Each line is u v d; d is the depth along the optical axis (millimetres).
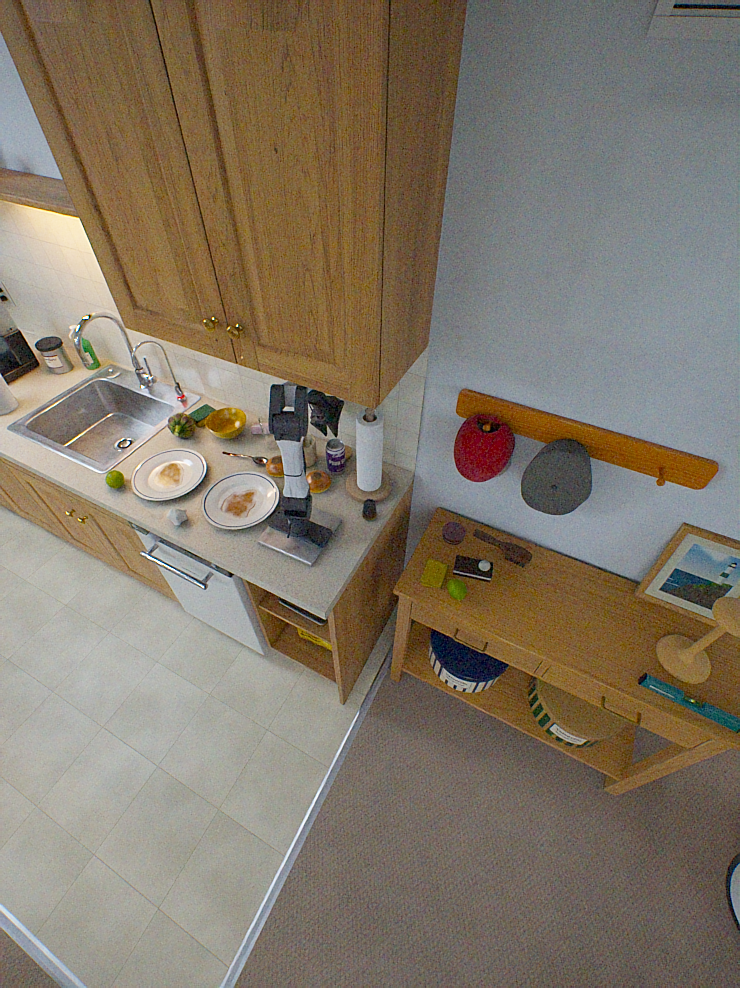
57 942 1447
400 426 1484
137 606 2233
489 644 1403
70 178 1003
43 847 1606
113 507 1476
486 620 1359
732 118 717
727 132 729
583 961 1426
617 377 1066
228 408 1728
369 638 1925
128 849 1604
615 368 1054
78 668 2028
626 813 1684
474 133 883
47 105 903
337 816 1672
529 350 1121
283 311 974
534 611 1380
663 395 1045
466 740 1844
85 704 1927
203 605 1867
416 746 1828
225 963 1418
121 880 1548
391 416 1473
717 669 1266
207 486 1541
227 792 1719
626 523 1333
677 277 886
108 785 1732
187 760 1790
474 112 862
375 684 1987
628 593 1424
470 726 1879
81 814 1671
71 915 1489
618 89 754
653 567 1339
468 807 1693
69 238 1627
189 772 1762
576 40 739
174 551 1573
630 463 1177
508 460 1282
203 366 1760
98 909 1499
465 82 839
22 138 1429
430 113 778
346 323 917
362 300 864
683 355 971
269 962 1420
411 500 1719
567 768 1780
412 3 621
